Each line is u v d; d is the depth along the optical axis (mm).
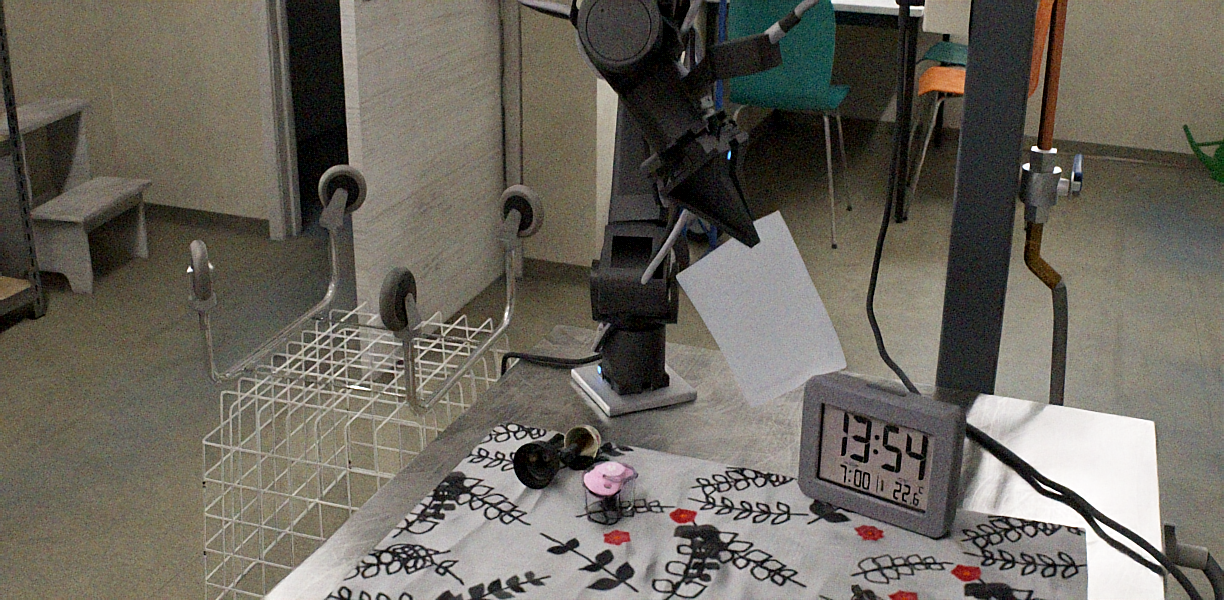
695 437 1118
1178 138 5261
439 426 3033
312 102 5594
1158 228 4503
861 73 5694
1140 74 5241
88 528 2581
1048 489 1032
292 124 4236
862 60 5674
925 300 3822
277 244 4264
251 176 4281
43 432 2975
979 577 912
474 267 3772
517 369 1249
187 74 4252
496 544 952
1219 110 5163
